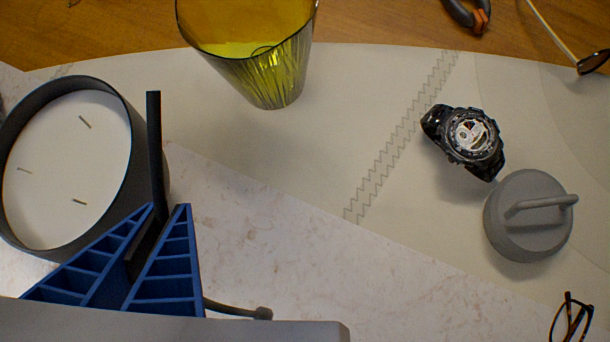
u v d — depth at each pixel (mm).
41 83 561
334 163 477
